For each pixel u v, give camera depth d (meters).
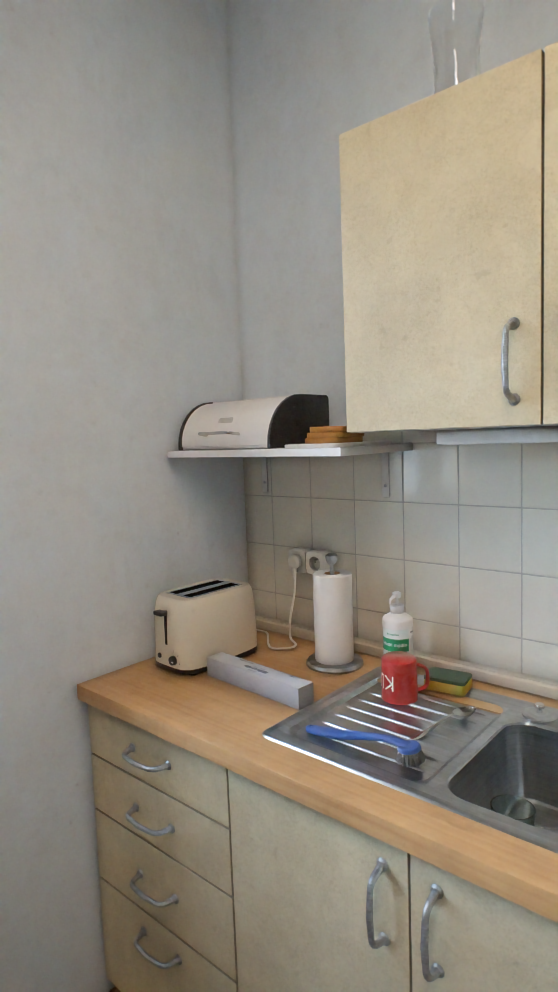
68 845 1.534
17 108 1.376
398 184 1.173
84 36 1.491
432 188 1.129
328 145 1.641
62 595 1.499
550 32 1.265
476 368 1.107
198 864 1.306
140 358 1.645
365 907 1.019
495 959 0.873
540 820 1.171
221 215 1.844
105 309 1.560
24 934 1.456
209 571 1.857
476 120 1.066
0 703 1.394
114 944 1.569
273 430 1.490
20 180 1.386
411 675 1.350
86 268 1.516
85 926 1.579
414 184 1.151
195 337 1.785
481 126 1.061
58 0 1.439
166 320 1.705
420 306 1.167
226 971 1.278
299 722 1.276
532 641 1.400
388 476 1.602
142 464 1.661
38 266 1.425
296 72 1.686
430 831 0.917
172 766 1.334
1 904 1.411
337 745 1.188
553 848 0.865
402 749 1.096
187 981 1.373
